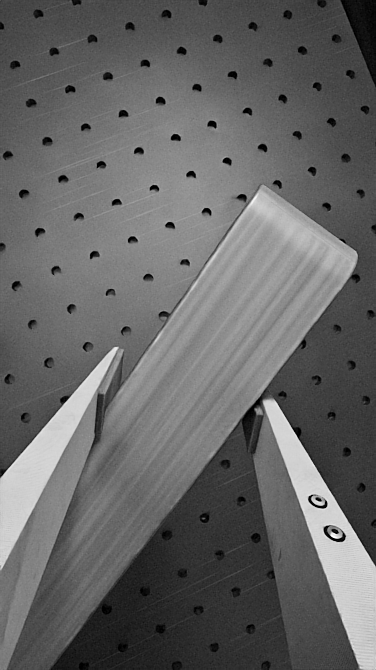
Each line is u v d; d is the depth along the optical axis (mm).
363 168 570
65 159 532
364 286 566
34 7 533
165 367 112
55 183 530
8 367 520
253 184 555
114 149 538
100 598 126
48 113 532
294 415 553
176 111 547
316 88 578
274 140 559
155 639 529
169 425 115
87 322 530
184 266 556
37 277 526
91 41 551
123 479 119
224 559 540
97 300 532
